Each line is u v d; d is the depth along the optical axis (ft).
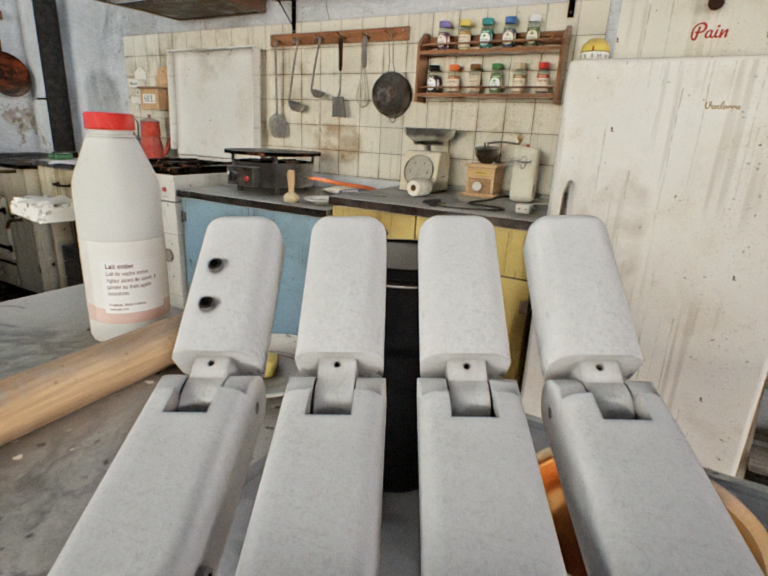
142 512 0.188
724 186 3.675
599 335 0.251
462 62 6.350
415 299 0.986
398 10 6.614
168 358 1.653
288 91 7.787
